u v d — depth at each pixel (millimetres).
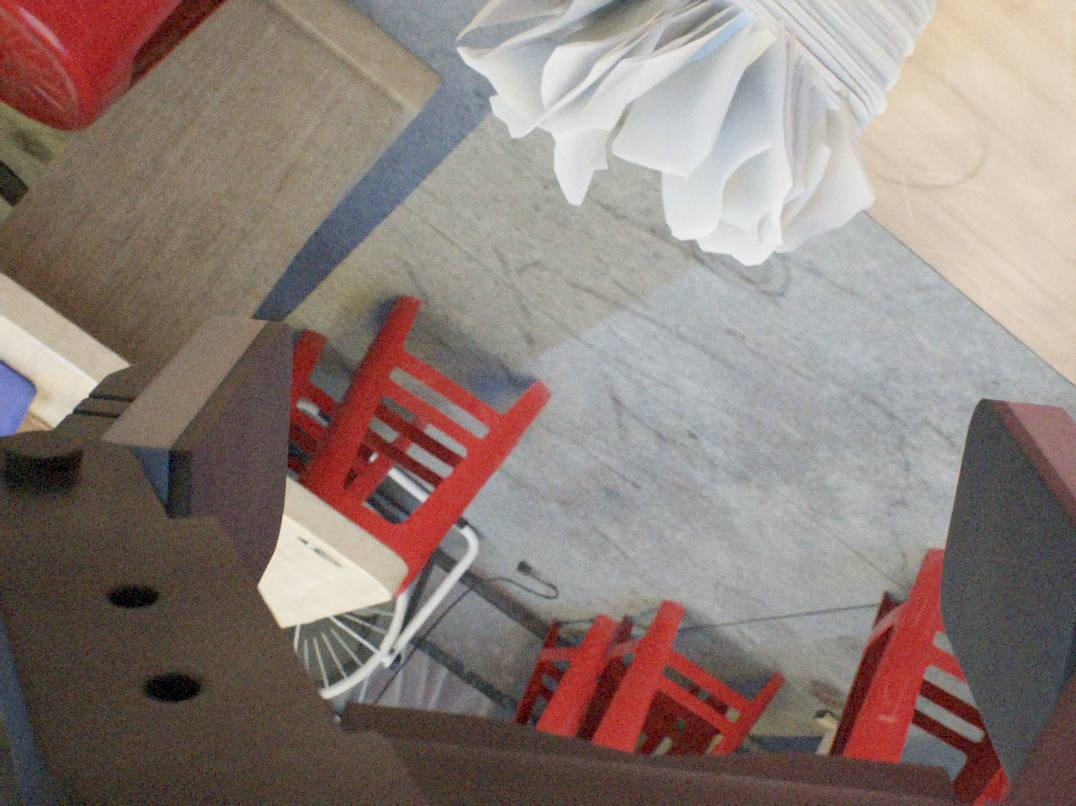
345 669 4069
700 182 599
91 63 1860
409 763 76
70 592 76
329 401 3511
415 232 2851
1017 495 129
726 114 587
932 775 82
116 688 68
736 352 2597
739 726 3749
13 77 1957
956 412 2394
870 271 2204
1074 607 113
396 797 58
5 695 74
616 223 2456
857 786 80
